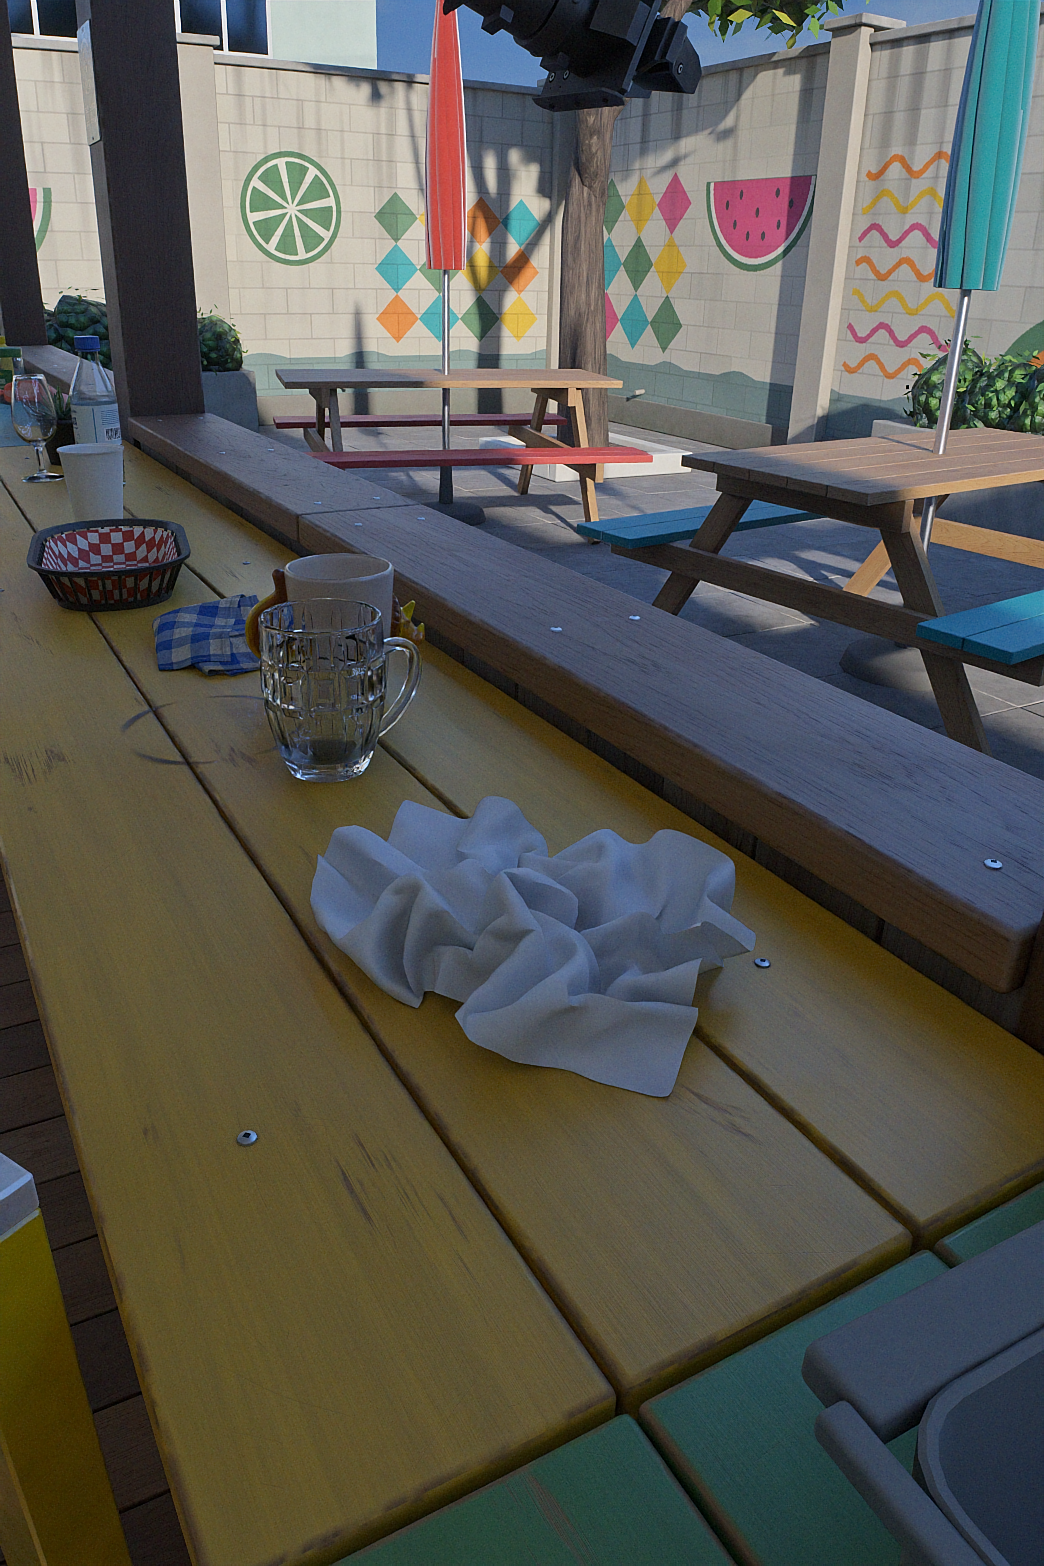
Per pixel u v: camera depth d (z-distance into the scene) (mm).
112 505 1315
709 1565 284
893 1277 371
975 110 3089
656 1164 418
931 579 3019
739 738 673
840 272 7330
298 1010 499
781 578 3358
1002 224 3189
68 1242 1527
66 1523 412
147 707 830
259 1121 433
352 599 785
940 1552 190
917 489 2965
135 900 580
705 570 3603
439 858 623
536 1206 397
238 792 701
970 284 3256
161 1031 482
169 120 1841
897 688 3697
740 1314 357
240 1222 386
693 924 522
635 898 558
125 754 750
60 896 581
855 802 596
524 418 6439
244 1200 396
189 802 686
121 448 1301
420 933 497
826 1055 479
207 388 8301
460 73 5044
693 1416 323
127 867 611
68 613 1044
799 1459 311
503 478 7174
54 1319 381
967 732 3015
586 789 718
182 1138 423
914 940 560
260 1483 301
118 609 1054
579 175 6875
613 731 738
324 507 1275
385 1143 424
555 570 1034
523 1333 349
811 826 583
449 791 710
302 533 1230
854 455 3442
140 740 772
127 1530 1168
